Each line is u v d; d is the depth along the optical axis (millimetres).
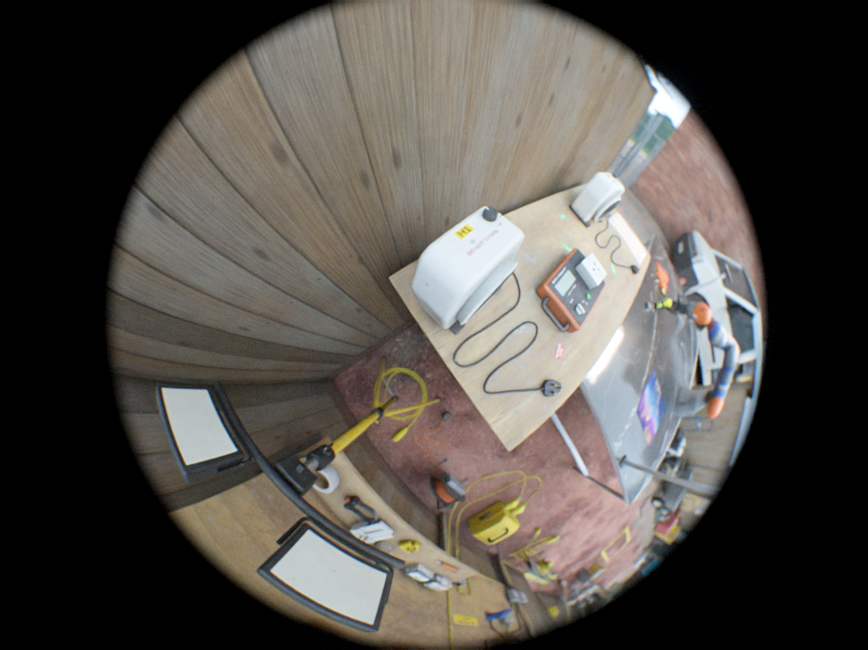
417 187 355
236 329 304
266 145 102
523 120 259
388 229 426
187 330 159
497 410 446
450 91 159
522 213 603
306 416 767
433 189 390
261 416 484
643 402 515
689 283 1015
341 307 597
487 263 275
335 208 286
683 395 438
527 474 1097
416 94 152
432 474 1123
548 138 344
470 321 503
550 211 615
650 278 692
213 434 106
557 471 1080
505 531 749
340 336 786
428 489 1086
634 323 619
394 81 115
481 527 814
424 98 163
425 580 242
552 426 1197
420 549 348
